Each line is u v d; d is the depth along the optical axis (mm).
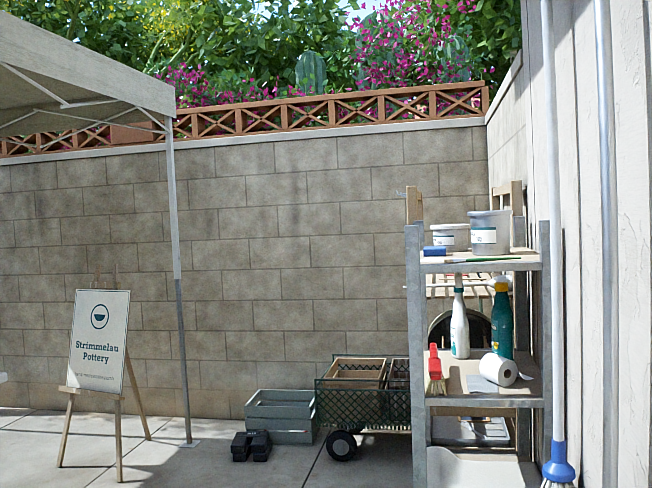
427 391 1369
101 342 2898
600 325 997
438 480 1570
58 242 3741
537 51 1492
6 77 2939
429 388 1374
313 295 3368
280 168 3360
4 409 3885
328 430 3294
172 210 3084
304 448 3054
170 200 3082
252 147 3390
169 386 3627
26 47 1939
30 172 3755
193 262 3528
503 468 1679
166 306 3591
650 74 714
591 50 980
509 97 2099
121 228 3626
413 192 1861
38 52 2001
